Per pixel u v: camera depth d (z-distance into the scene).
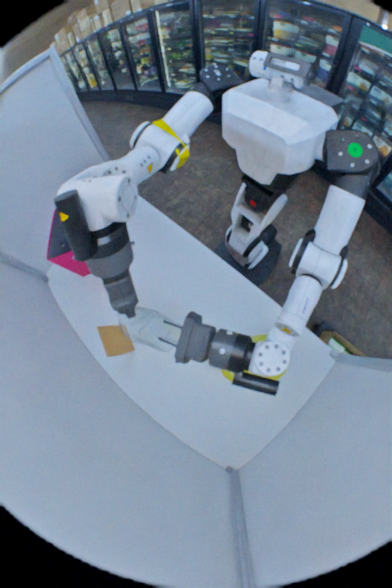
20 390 0.262
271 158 0.390
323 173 1.887
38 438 0.196
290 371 0.736
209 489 0.415
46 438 0.218
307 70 0.175
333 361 0.738
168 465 0.451
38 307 0.629
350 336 1.465
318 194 1.874
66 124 0.461
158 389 0.720
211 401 0.707
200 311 0.812
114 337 0.667
